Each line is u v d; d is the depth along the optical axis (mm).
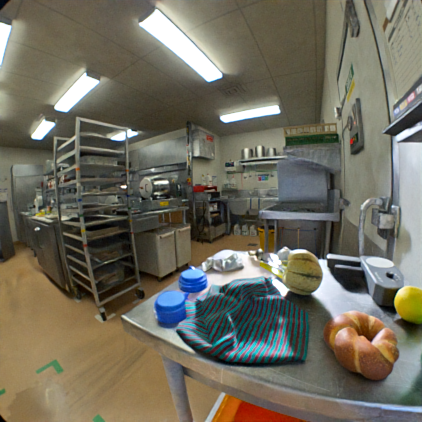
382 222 483
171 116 3485
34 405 549
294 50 1631
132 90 2323
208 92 2630
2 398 502
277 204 1966
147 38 1392
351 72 804
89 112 2742
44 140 3561
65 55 1328
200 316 310
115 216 1789
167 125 3982
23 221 3403
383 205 548
